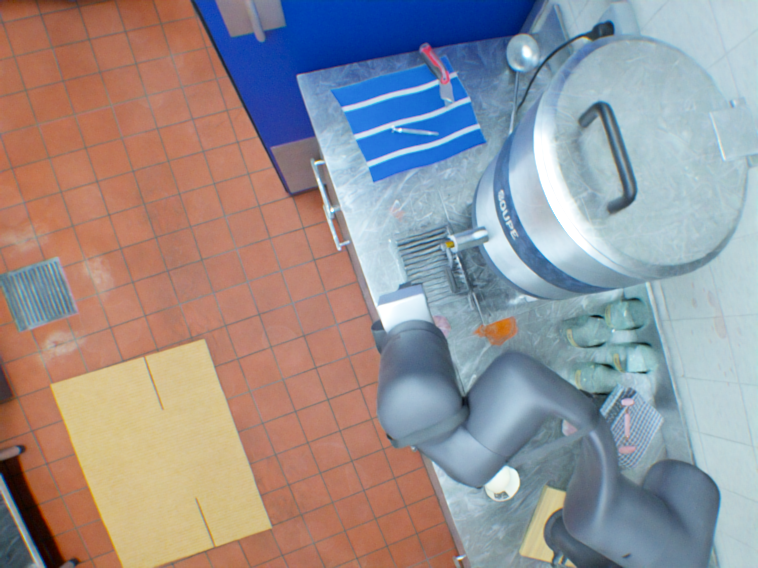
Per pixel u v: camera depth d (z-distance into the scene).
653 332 0.966
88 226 1.477
